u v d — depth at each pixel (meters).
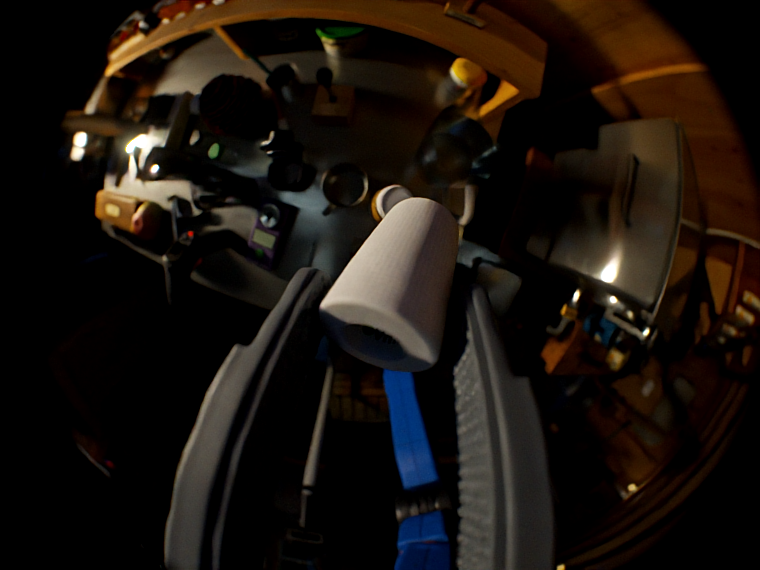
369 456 2.018
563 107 0.254
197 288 1.147
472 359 0.053
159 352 1.236
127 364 0.604
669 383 0.697
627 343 0.686
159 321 1.075
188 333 1.237
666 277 0.108
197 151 0.244
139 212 0.193
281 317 0.056
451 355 0.074
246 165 0.280
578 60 0.159
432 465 0.332
